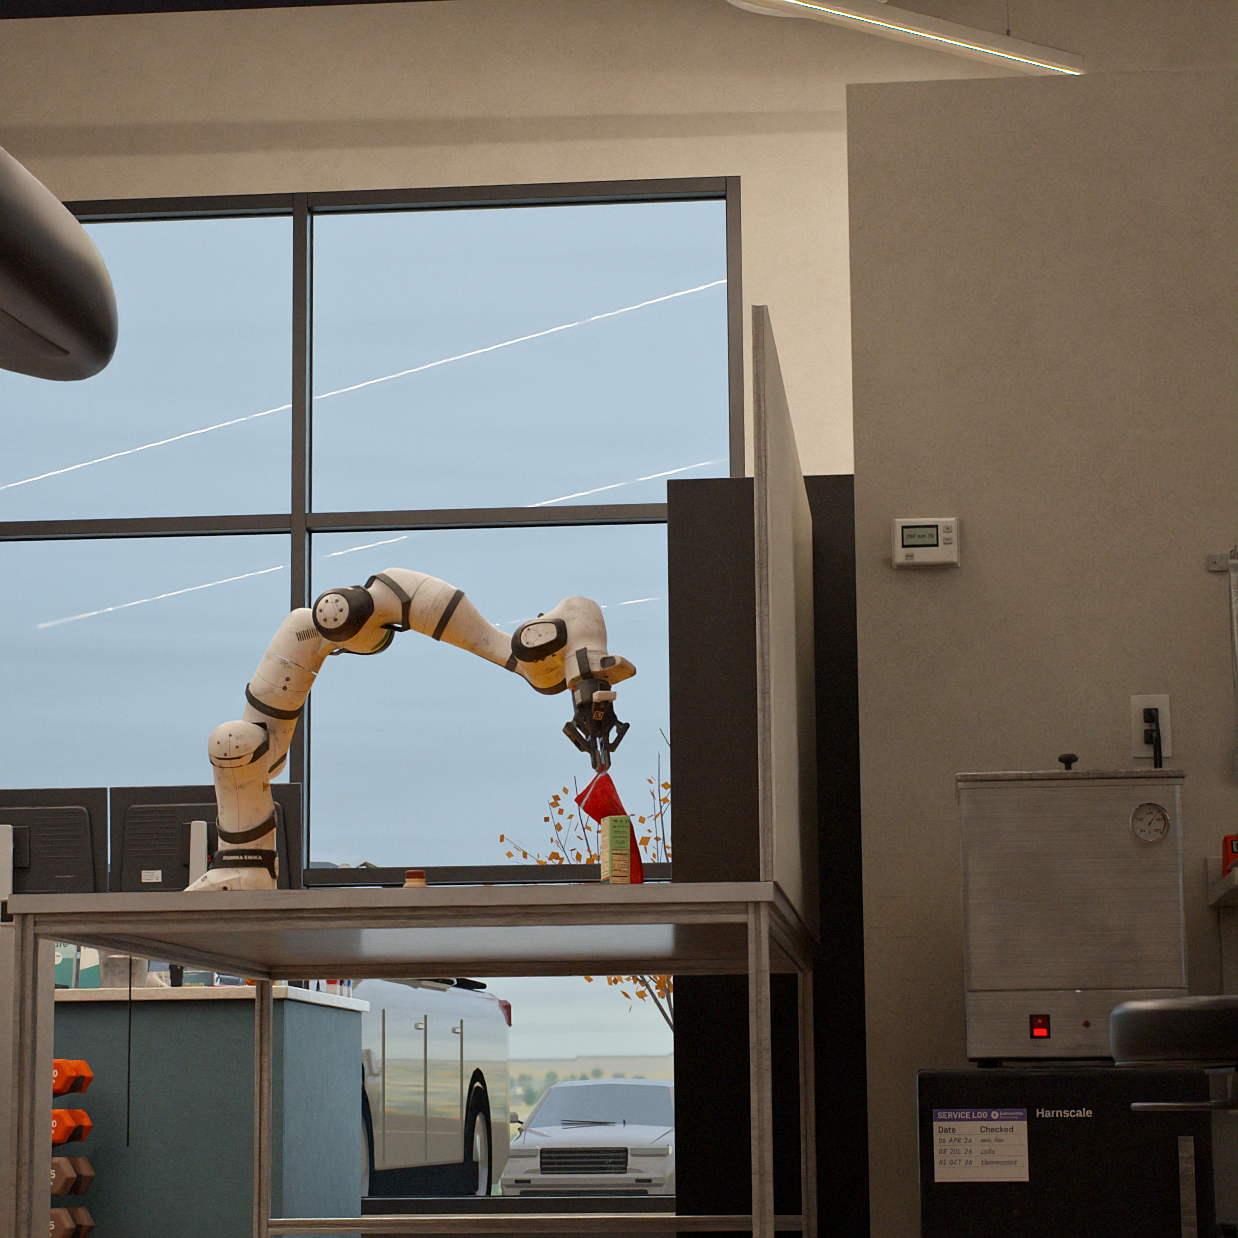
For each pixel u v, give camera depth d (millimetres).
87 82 11053
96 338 1123
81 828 8889
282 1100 8257
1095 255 5963
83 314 1095
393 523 10709
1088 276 5958
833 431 10600
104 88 11044
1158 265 5948
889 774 5853
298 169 10928
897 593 5903
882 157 6033
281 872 8819
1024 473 5913
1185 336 5922
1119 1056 3439
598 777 5887
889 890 5821
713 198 10841
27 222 1020
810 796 6544
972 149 6018
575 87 10873
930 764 5848
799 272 10695
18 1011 5118
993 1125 5153
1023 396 5936
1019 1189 5135
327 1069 8888
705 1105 6895
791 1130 6868
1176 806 5280
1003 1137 5149
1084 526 5887
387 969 6933
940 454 5935
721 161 10781
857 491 5940
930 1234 5138
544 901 5053
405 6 10979
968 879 5296
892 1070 5771
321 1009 8823
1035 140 6008
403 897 5076
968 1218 5136
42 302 1059
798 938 6089
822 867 6948
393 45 10962
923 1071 5184
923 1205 5148
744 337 10680
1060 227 5978
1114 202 5975
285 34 11007
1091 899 5271
